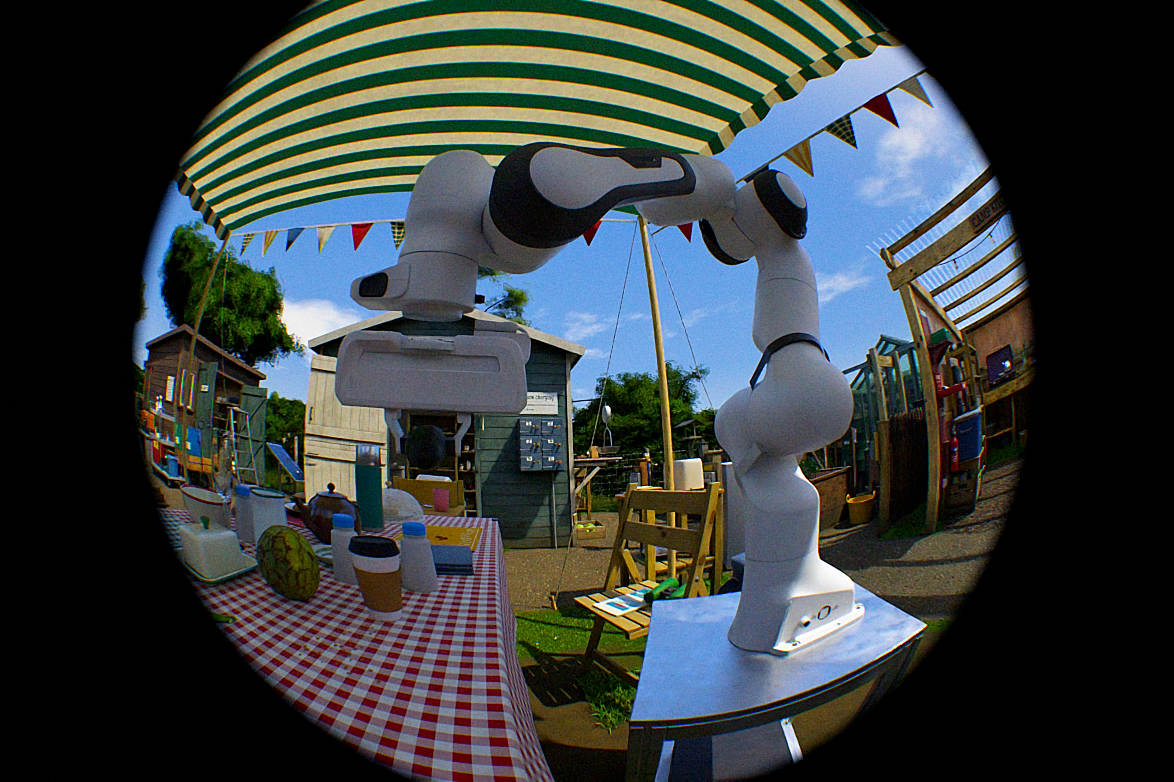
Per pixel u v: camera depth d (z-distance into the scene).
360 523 0.589
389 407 0.299
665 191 0.331
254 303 8.966
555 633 1.403
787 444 0.356
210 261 9.057
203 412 2.575
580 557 3.024
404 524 0.432
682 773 0.204
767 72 0.800
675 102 1.060
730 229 0.503
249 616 0.116
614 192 0.288
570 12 0.632
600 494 7.320
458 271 0.304
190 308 6.215
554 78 0.940
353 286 0.275
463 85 0.909
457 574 0.499
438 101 0.965
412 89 0.863
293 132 0.802
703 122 1.161
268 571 0.194
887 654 0.127
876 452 1.870
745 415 0.425
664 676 0.281
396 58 0.679
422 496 1.634
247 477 3.780
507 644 0.333
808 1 0.340
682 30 0.686
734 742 0.271
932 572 0.708
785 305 0.430
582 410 28.401
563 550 3.322
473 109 1.049
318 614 0.215
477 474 3.448
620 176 0.292
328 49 0.474
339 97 0.751
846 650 0.190
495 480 3.492
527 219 0.259
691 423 6.264
